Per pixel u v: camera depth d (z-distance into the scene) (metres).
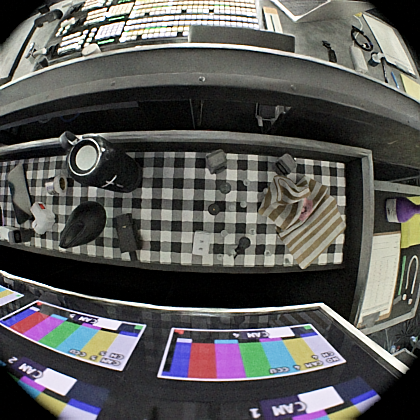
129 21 0.524
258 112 0.456
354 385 0.109
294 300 0.736
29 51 0.510
